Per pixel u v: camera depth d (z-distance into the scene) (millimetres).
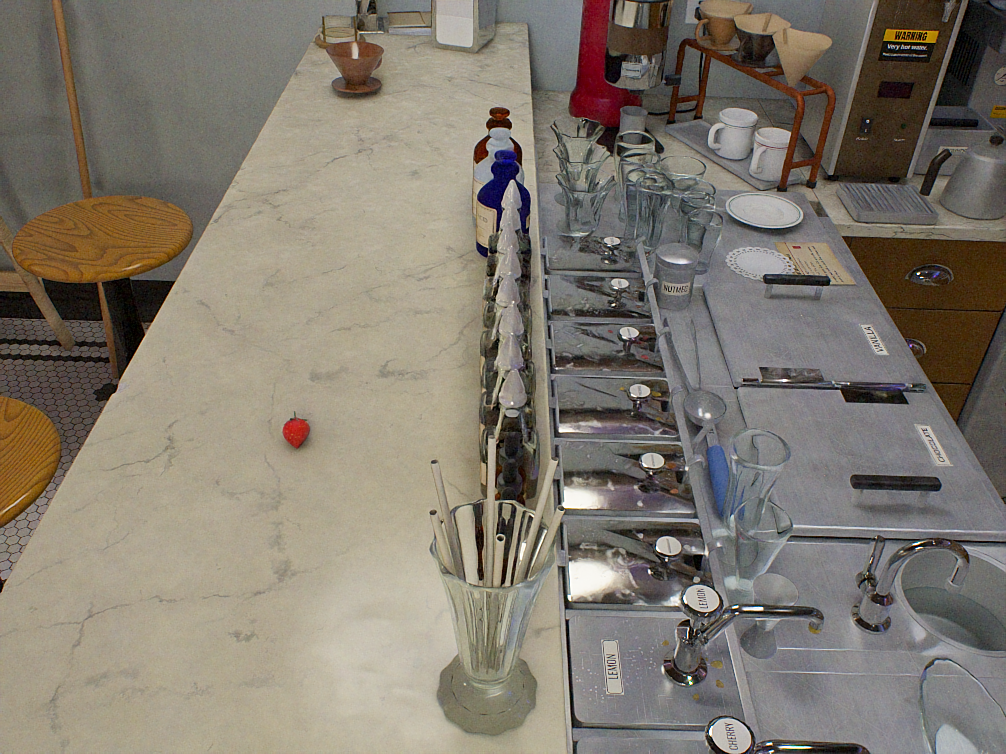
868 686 965
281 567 871
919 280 1959
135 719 739
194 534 901
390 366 1135
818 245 1743
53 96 2458
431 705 759
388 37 2196
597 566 962
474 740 735
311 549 891
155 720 739
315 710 751
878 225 1874
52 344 2767
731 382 1387
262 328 1191
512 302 991
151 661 783
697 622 817
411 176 1577
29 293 2814
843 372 1384
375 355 1152
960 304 2020
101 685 763
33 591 838
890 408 1317
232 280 1283
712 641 891
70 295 2818
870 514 1142
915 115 1932
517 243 1150
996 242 1929
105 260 1823
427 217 1457
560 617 917
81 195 2628
